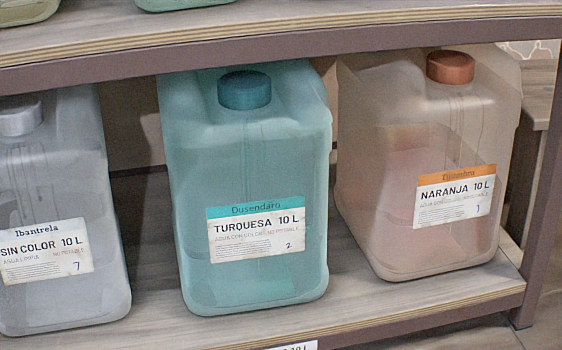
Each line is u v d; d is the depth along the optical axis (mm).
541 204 861
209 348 835
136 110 1154
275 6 679
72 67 623
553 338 942
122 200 1125
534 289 925
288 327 862
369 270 956
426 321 901
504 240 1003
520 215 1124
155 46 634
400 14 672
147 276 955
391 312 879
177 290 928
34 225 763
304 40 664
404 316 885
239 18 648
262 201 799
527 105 1040
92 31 634
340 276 947
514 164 1132
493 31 705
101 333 854
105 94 1126
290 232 829
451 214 883
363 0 694
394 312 879
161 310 893
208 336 850
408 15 675
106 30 634
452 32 695
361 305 894
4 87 615
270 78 776
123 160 1194
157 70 645
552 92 1084
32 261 785
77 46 614
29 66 612
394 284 928
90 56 622
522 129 1089
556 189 839
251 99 753
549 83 1116
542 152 1040
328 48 674
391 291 915
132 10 686
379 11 666
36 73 617
